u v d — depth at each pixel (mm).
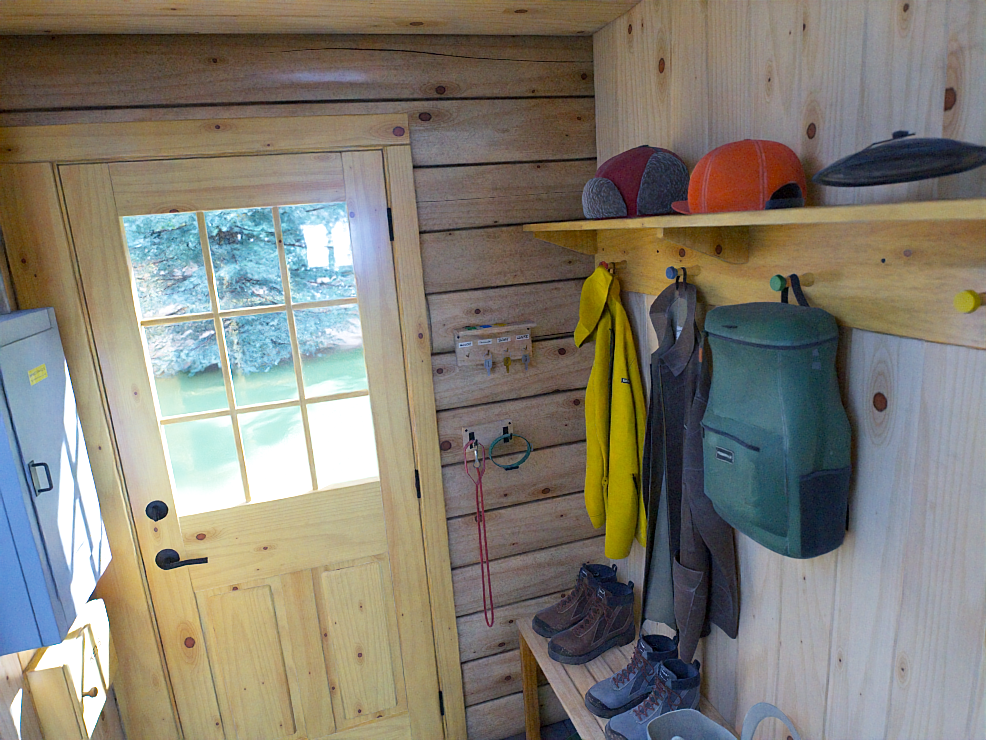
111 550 1661
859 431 1072
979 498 882
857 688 1148
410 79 1674
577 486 2082
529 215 1850
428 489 1895
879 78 945
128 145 1490
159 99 1522
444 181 1752
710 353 1452
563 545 2122
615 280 1711
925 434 952
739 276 1286
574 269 1923
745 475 1085
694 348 1409
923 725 1018
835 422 1016
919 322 914
